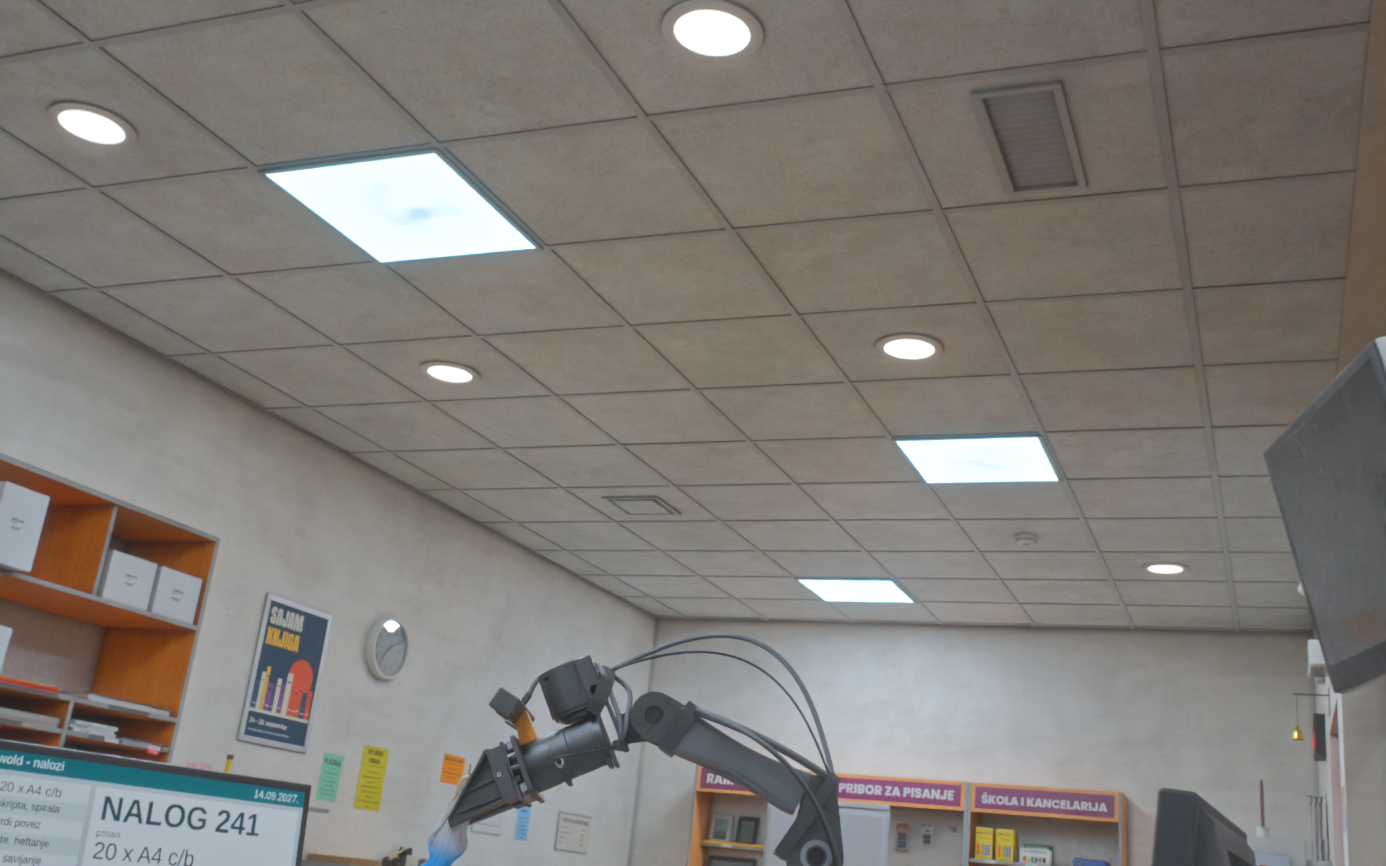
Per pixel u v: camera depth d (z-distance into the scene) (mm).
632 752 9226
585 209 3853
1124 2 2764
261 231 4203
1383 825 4617
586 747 1631
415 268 4353
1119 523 6291
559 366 5065
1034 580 7478
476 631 7463
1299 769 7839
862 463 5816
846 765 8807
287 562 6046
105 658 5651
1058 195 3521
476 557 7484
